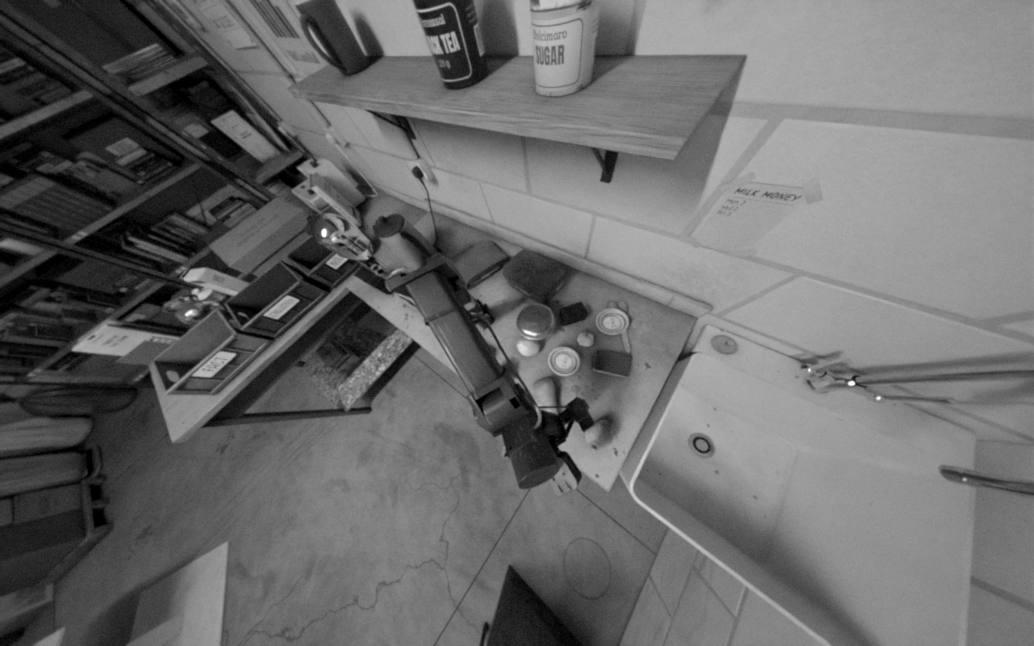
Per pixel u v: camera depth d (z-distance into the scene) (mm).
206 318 846
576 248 695
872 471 537
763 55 234
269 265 977
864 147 246
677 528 465
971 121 203
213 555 1334
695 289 559
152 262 1893
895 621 406
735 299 516
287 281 983
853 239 314
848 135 246
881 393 453
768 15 215
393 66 448
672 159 210
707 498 693
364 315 1310
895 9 183
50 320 1615
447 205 954
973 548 404
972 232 253
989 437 447
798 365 550
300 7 389
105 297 1686
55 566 1397
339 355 1391
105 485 1685
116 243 1734
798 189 301
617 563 1037
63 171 1404
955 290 299
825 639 379
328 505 1358
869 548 476
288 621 1151
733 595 680
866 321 395
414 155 740
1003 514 398
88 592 1377
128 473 1696
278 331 882
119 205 1505
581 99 256
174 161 1676
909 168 241
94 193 1511
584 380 584
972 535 394
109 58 1234
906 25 185
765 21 218
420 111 343
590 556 1063
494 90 310
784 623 555
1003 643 343
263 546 1321
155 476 1646
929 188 245
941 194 243
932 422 465
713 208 382
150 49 1004
